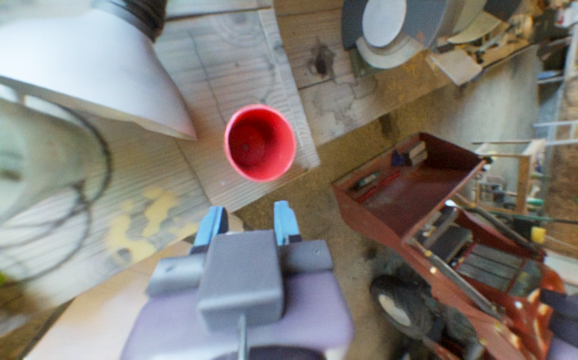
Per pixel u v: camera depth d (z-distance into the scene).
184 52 0.290
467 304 1.464
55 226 0.252
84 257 0.271
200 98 0.310
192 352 0.072
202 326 0.079
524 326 1.353
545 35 1.388
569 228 5.305
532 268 1.507
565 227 5.359
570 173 4.848
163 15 0.208
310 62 0.583
